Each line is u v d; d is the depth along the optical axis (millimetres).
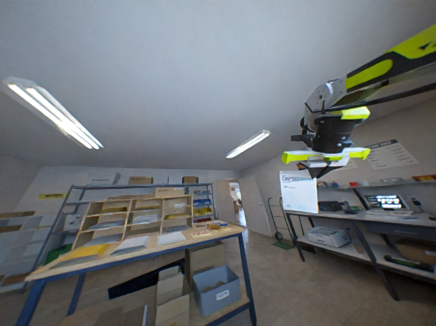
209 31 695
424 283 1285
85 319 990
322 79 1056
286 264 1806
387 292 1212
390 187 1585
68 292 1563
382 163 1662
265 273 1640
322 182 2120
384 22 714
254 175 3740
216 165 3676
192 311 989
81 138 1613
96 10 590
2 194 2003
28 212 2114
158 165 3221
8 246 1866
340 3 627
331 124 235
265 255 2113
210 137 1928
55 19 608
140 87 1001
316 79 1051
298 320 1014
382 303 1104
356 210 1663
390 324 935
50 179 2564
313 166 282
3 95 980
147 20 635
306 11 646
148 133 1682
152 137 1795
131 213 1410
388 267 1179
